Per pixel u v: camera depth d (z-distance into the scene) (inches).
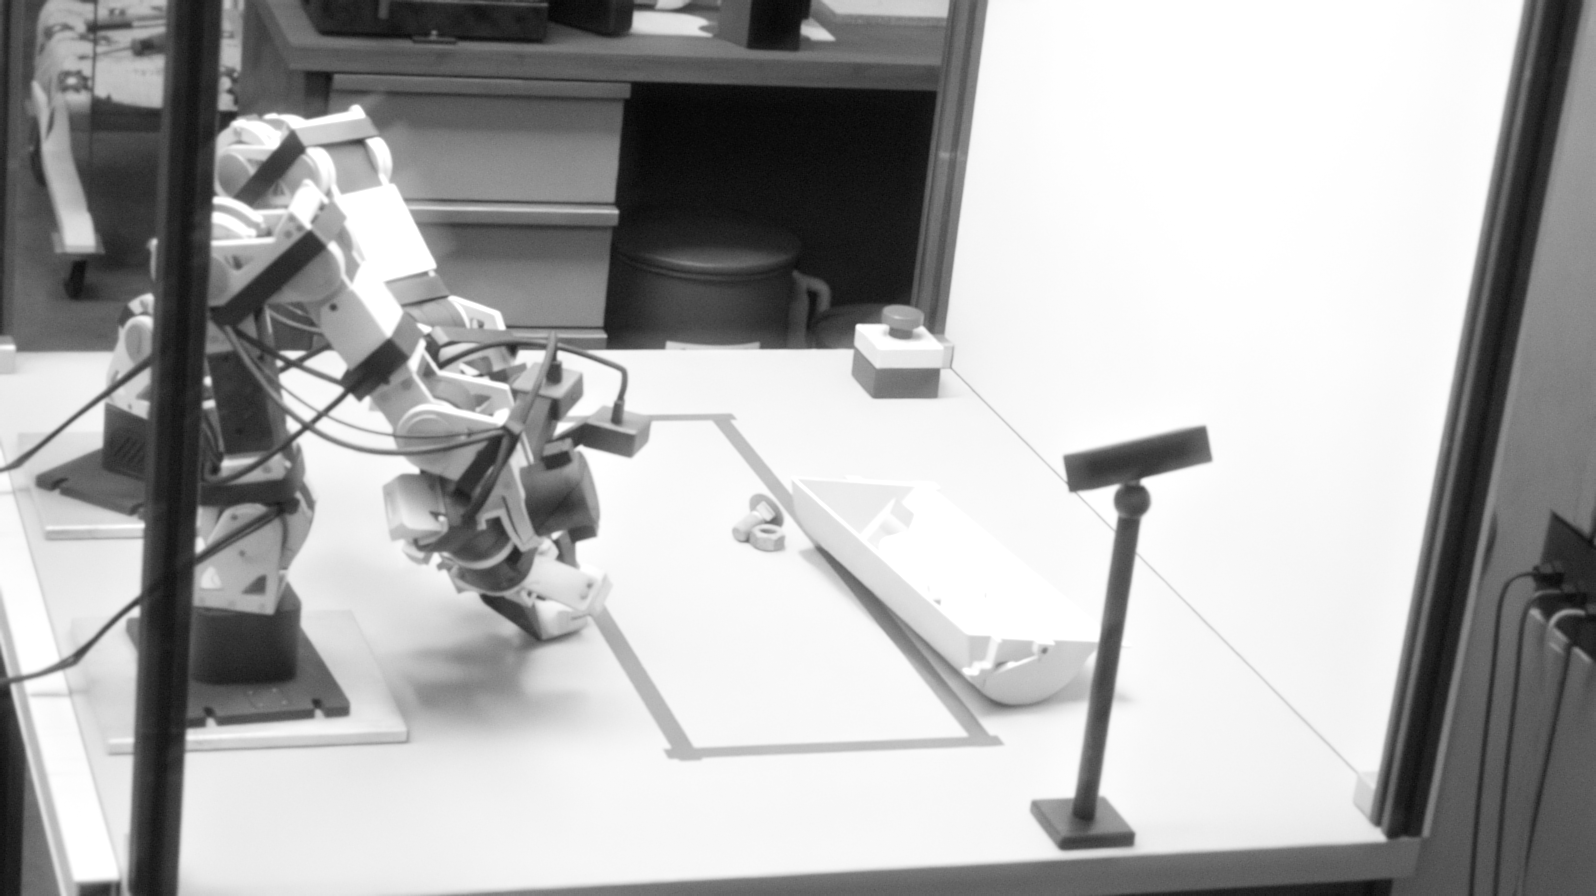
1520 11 94.08
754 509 116.05
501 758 98.30
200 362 82.97
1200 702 107.20
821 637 108.81
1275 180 108.18
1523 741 124.91
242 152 106.33
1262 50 108.93
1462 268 97.23
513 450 96.46
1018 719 104.56
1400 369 100.70
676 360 132.27
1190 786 101.41
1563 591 120.61
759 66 190.57
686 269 197.26
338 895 89.74
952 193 133.31
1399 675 98.56
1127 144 118.81
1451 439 95.82
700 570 112.90
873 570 109.55
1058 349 124.76
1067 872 96.42
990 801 99.04
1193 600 114.23
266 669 99.40
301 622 104.53
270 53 197.92
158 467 83.64
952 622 104.46
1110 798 100.07
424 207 188.78
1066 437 124.16
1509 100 92.42
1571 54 91.50
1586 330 120.63
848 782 99.22
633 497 118.37
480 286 192.45
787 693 104.55
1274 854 98.41
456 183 189.80
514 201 191.55
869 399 130.42
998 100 129.91
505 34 187.14
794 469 122.57
